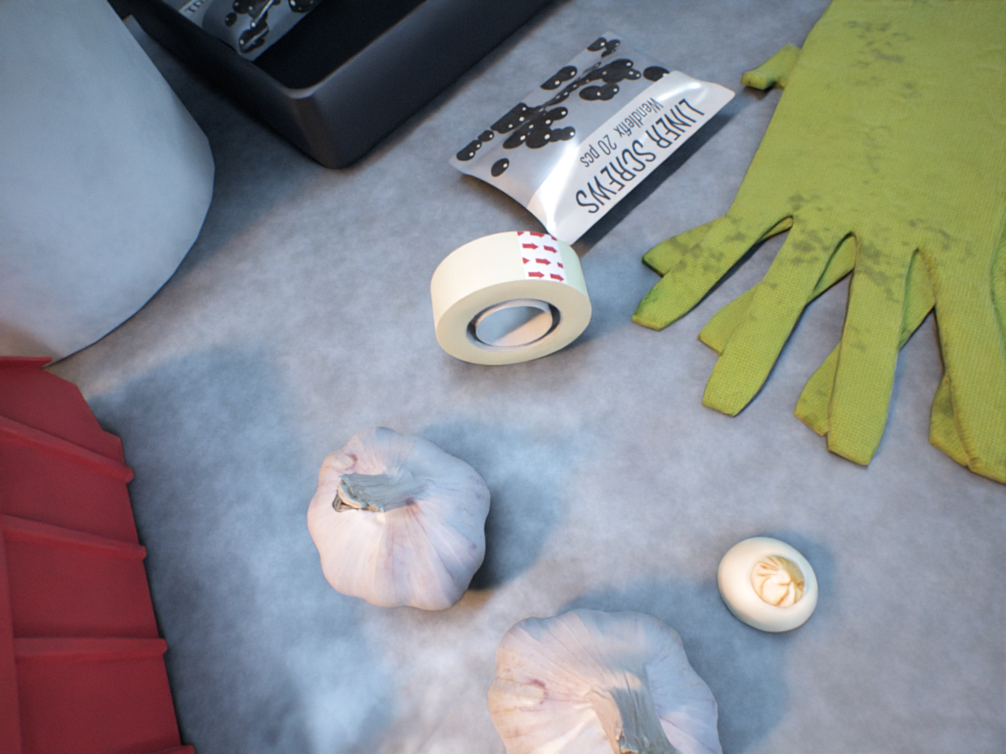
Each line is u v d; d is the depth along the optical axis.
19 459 0.176
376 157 0.280
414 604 0.167
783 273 0.214
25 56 0.191
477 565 0.172
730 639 0.175
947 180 0.222
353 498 0.133
